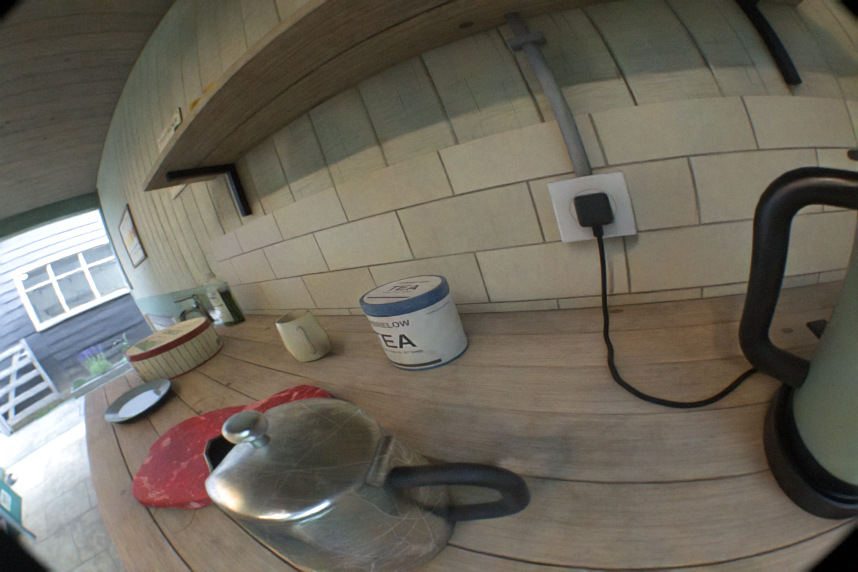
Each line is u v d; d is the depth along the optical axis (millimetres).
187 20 474
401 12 214
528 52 258
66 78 465
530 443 194
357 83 391
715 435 128
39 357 1780
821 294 186
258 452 108
